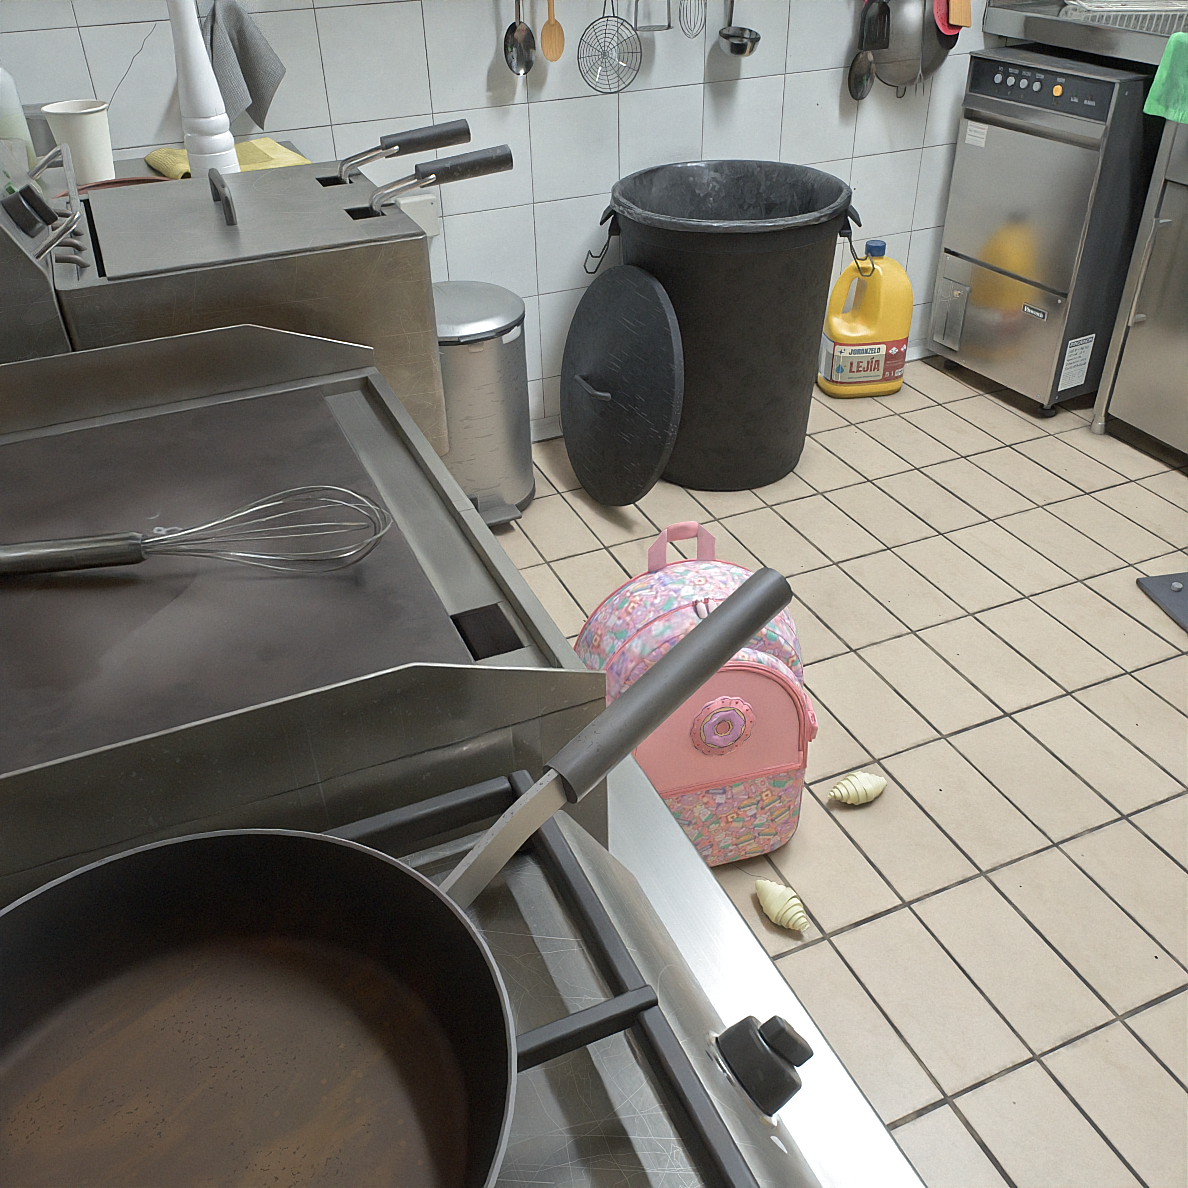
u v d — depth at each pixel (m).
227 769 0.524
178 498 0.791
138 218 1.038
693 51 2.383
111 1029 0.418
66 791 0.495
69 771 0.491
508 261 2.459
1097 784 1.698
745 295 2.179
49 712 0.600
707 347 2.254
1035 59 2.458
